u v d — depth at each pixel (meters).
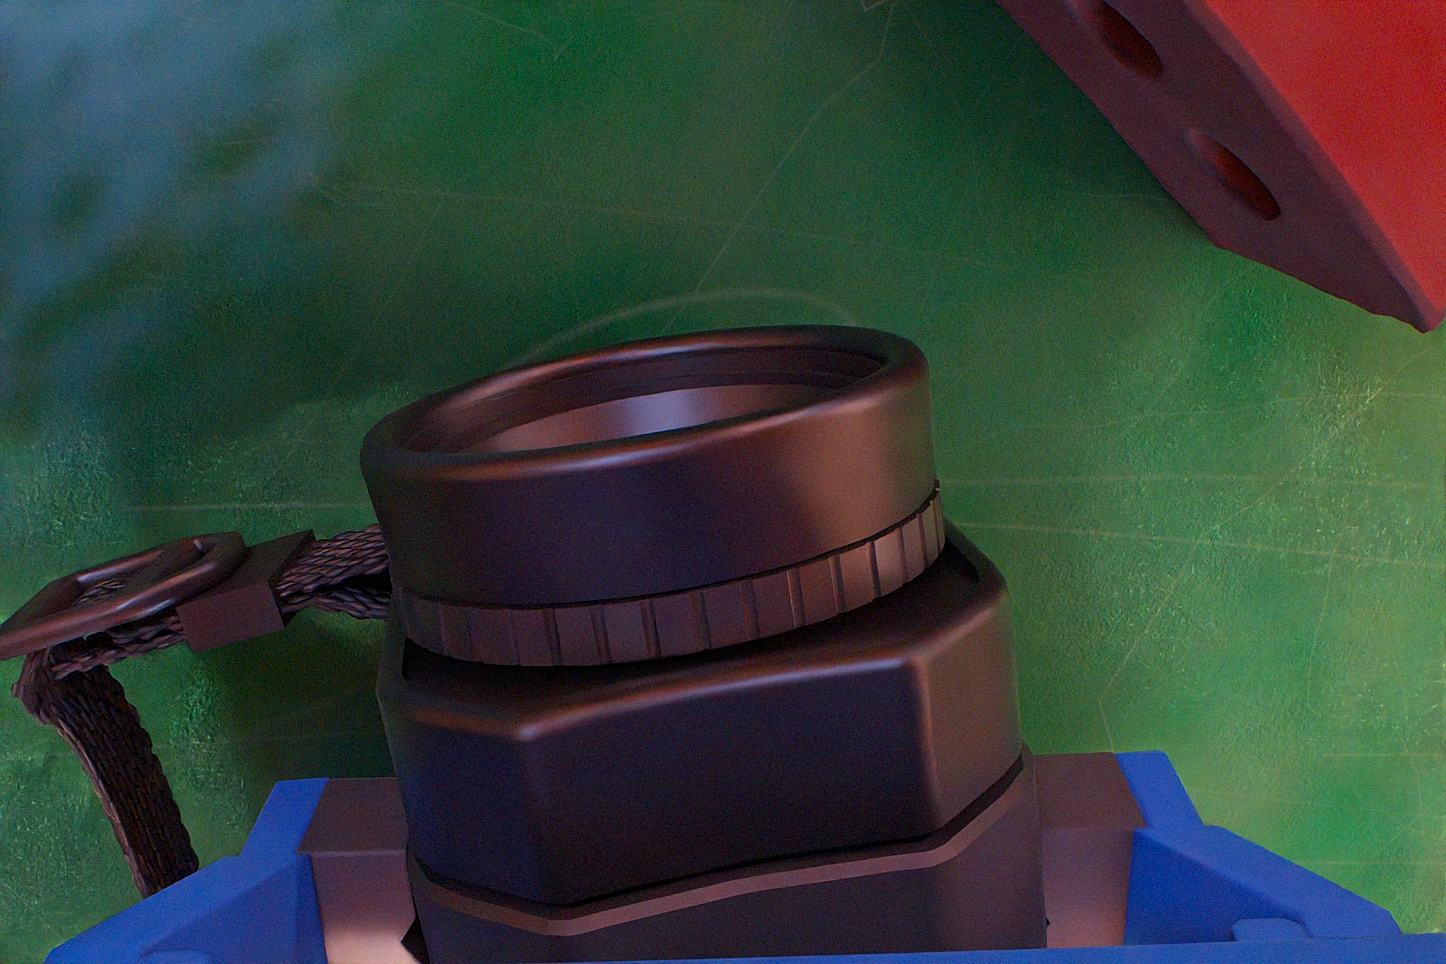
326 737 0.209
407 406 0.144
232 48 0.168
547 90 0.175
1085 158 0.184
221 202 0.176
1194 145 0.165
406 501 0.125
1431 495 0.211
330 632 0.203
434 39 0.170
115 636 0.163
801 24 0.174
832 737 0.118
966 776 0.123
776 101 0.178
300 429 0.190
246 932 0.137
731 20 0.173
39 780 0.207
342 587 0.162
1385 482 0.209
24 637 0.161
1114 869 0.137
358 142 0.175
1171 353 0.198
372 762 0.212
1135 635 0.216
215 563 0.161
